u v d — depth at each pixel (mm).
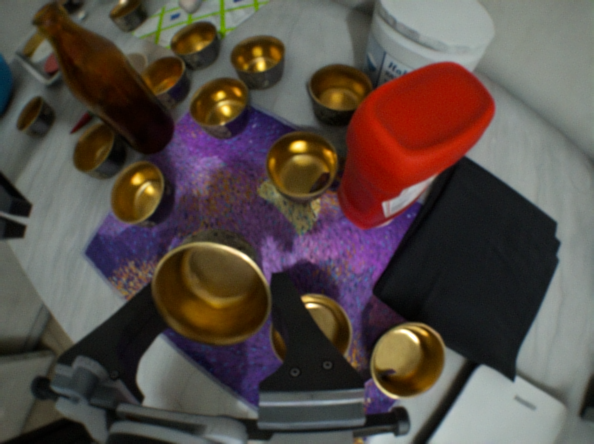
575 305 245
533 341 239
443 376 237
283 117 309
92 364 89
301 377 103
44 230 285
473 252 261
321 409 93
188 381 242
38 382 89
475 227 268
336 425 89
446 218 269
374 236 272
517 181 285
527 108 312
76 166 262
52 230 284
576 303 246
